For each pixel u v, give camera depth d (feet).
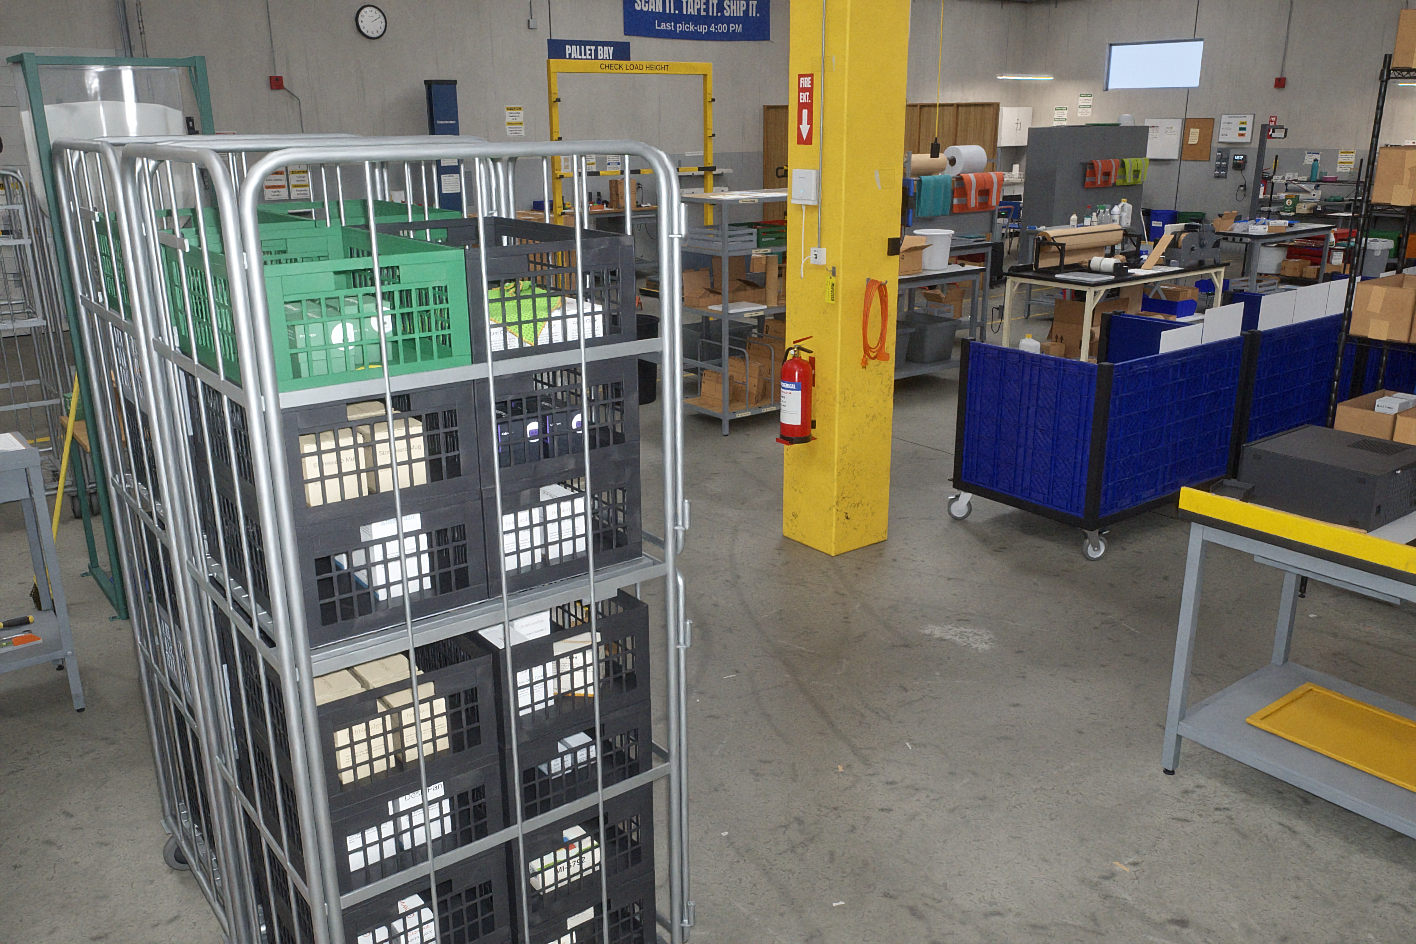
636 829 8.264
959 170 32.730
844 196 16.496
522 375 6.810
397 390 6.220
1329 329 20.808
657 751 8.442
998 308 29.267
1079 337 29.763
